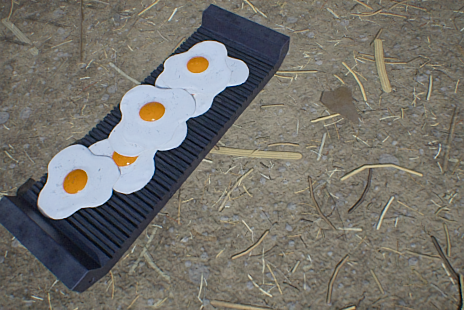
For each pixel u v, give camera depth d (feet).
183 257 1.430
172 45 2.069
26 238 1.346
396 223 1.447
